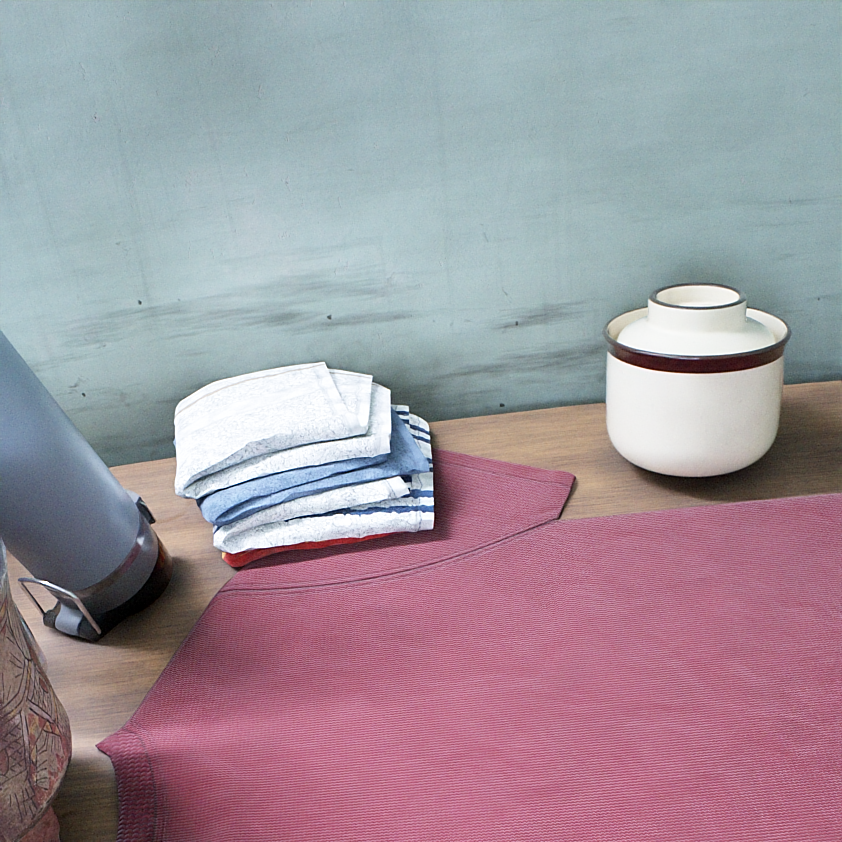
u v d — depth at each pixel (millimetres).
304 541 750
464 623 678
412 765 604
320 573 735
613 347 707
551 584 692
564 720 610
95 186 747
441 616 686
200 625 717
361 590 716
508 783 585
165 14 665
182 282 799
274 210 761
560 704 619
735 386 681
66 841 611
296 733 634
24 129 717
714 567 681
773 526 701
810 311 808
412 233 772
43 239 774
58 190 748
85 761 652
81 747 661
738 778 563
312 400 770
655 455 723
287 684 664
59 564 676
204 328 826
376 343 835
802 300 802
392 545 744
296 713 646
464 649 662
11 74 690
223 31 674
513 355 841
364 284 801
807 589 655
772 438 722
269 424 759
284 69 691
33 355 839
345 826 581
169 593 754
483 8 662
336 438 731
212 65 689
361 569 731
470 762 599
